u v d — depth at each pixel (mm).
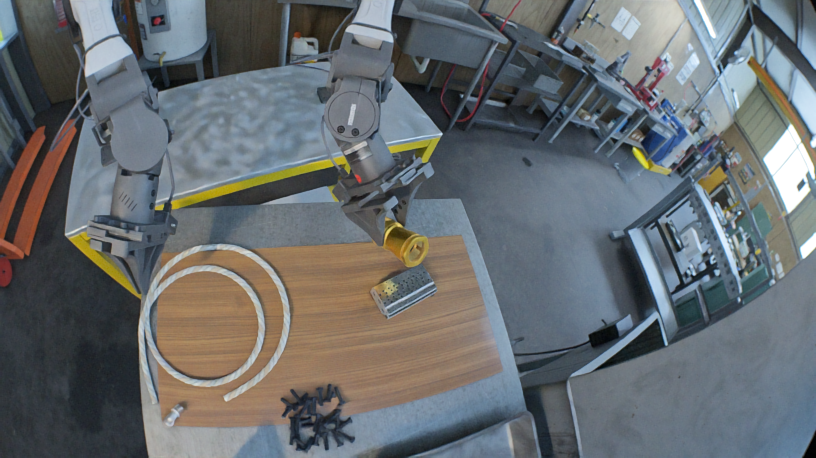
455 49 1637
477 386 452
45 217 1129
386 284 491
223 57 1932
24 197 1116
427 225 608
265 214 537
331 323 460
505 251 1787
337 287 494
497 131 2499
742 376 120
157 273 427
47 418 621
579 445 379
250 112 705
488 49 1653
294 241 523
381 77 304
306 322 452
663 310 1709
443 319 505
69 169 1335
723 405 135
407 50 1615
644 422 267
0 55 676
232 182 600
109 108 227
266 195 1606
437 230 607
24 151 1183
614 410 332
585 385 405
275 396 380
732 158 3861
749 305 142
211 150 617
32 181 1190
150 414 308
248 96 737
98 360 915
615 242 2180
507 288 1645
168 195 534
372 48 347
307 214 558
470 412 425
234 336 411
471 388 448
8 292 814
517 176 2223
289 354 419
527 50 2306
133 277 298
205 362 378
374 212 381
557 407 465
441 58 1690
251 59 2022
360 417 392
